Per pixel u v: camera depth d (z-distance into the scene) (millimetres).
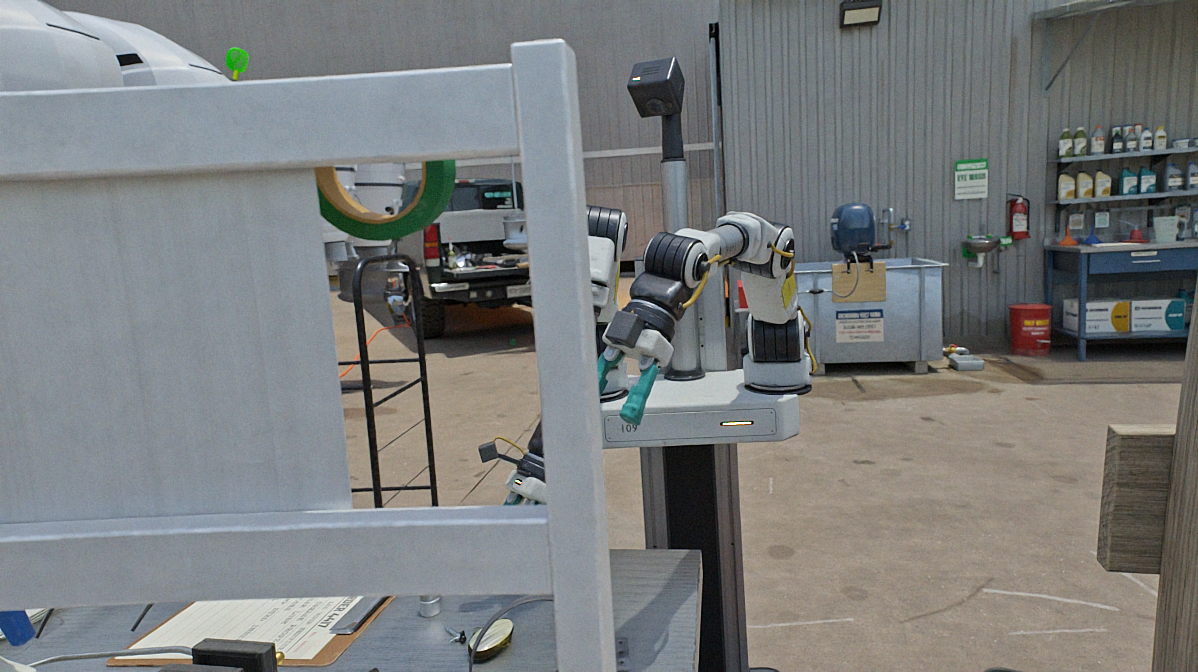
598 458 435
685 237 820
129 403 486
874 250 5297
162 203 464
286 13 16515
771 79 6258
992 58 6034
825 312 5489
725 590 1558
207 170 442
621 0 15528
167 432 485
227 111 425
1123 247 5470
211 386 477
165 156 433
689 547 1549
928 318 5399
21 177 449
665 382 1421
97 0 17025
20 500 504
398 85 410
